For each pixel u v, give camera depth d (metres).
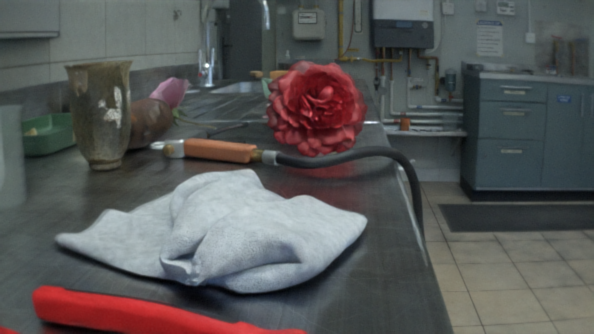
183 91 0.788
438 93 3.703
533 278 2.140
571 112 3.061
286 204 0.314
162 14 1.469
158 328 0.202
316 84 0.594
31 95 0.802
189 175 0.504
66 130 0.642
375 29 3.353
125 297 0.212
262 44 3.226
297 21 3.519
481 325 1.785
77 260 0.291
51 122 0.815
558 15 3.456
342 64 3.731
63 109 0.918
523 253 2.434
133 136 0.608
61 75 0.928
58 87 0.894
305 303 0.248
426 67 3.637
